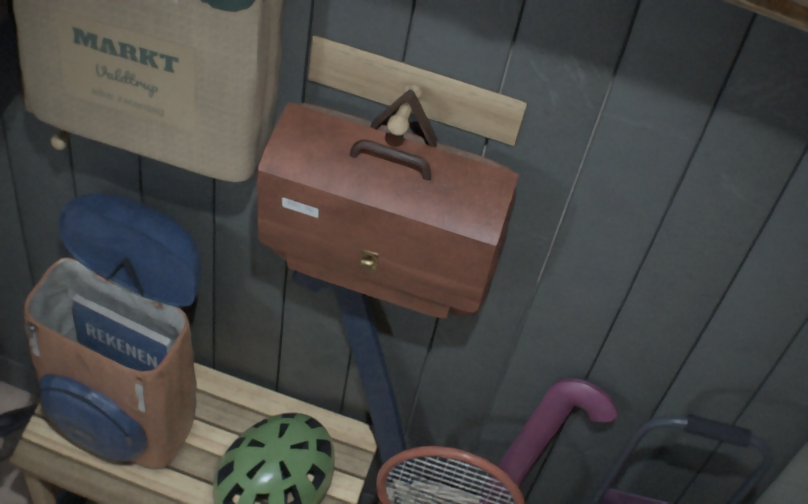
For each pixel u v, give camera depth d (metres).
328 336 2.013
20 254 2.126
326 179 1.500
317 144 1.520
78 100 1.543
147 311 1.925
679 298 1.671
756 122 1.387
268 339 2.078
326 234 1.573
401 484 2.160
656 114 1.428
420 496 2.259
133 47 1.434
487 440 2.115
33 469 2.008
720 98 1.379
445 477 2.265
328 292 1.915
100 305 1.979
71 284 1.954
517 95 1.475
